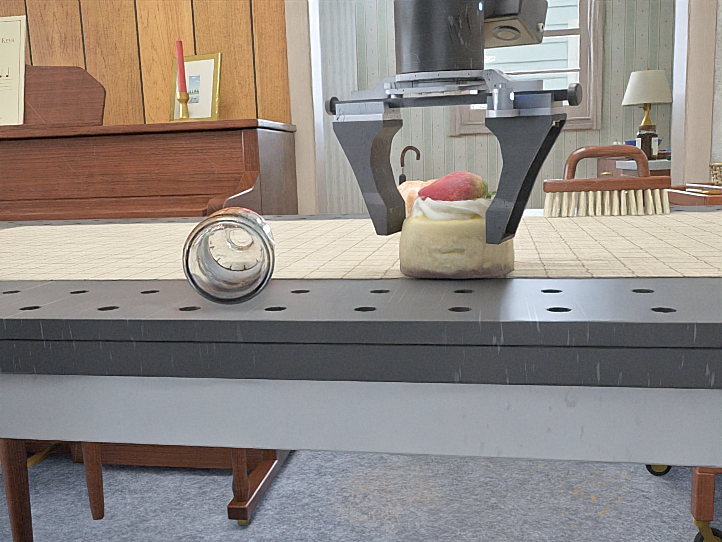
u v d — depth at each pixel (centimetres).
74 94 182.2
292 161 200.2
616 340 33.7
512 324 34.5
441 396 36.9
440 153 434.7
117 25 208.0
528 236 68.6
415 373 35.9
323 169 214.4
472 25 42.6
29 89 184.5
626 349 33.8
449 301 39.7
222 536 157.8
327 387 37.9
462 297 40.7
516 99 41.8
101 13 208.2
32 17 211.8
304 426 38.5
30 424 41.7
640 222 78.1
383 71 432.3
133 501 176.0
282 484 182.3
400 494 174.5
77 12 209.3
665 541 149.3
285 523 162.5
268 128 176.6
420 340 35.4
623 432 35.4
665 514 160.3
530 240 65.5
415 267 47.1
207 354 37.8
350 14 272.9
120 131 172.9
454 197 47.5
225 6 201.9
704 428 34.7
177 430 40.0
